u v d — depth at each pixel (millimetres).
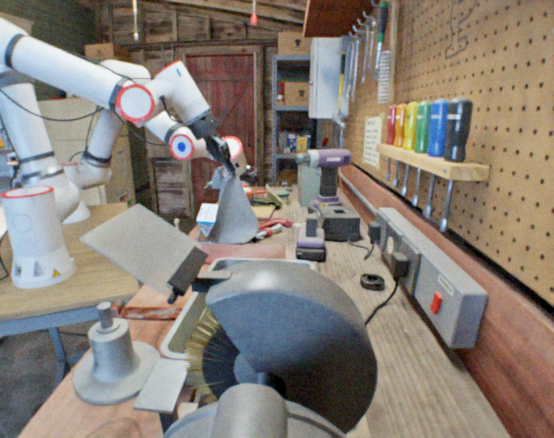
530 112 329
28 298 646
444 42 531
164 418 300
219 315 238
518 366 340
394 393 411
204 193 4147
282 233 1013
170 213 4287
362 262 809
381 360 473
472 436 338
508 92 367
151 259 2976
